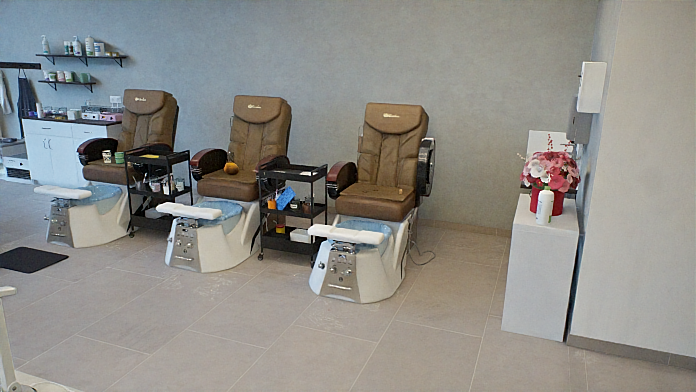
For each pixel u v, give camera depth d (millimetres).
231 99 6043
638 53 2836
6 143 7089
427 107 5262
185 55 6109
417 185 4523
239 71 5912
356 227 4450
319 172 4367
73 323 3548
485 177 5237
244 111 5187
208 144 6318
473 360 3213
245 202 4830
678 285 3066
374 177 4779
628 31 2826
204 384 2940
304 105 5736
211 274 4338
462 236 5319
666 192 2962
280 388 2918
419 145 4648
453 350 3315
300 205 4667
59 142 6526
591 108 3258
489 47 4909
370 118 4755
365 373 3066
